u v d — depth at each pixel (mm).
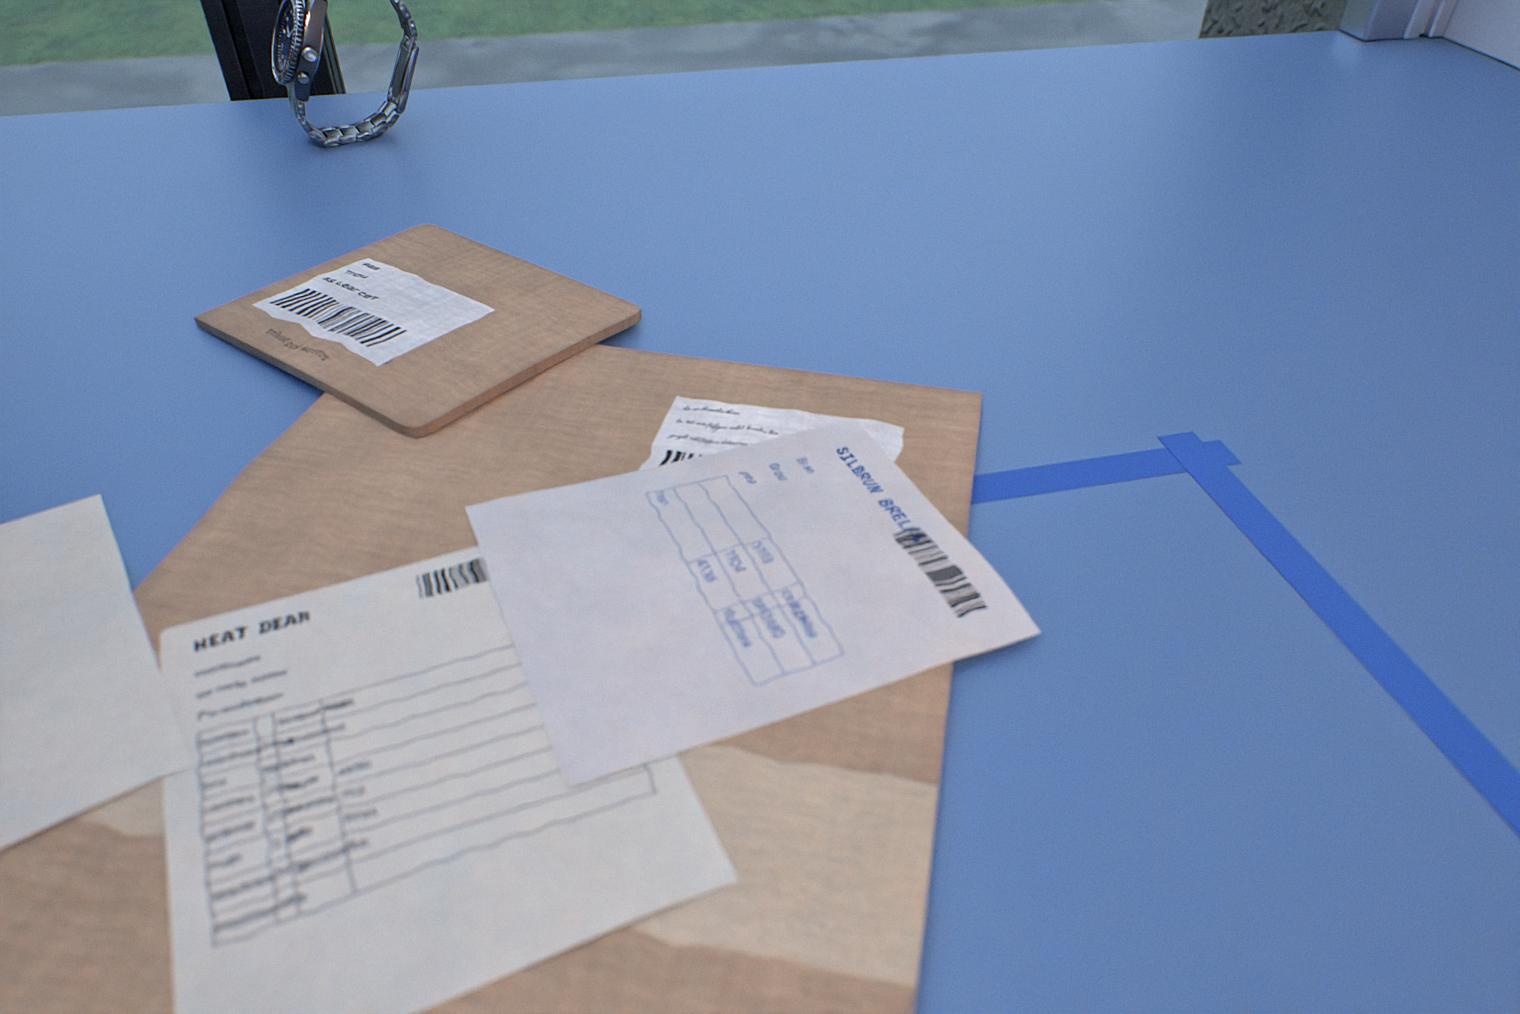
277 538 296
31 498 315
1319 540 313
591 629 272
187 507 313
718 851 224
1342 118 582
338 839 223
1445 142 558
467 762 240
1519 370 387
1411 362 390
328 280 408
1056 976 211
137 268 423
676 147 530
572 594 281
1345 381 379
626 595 282
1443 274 444
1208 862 231
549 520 302
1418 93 616
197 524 300
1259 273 441
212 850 221
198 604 277
